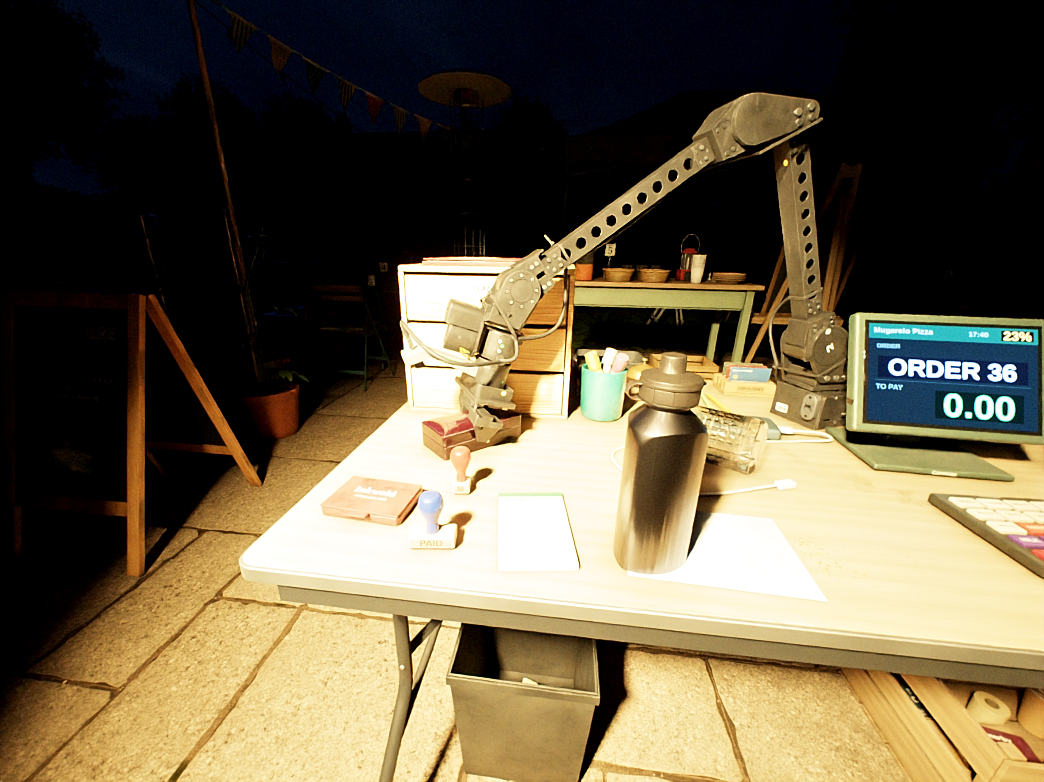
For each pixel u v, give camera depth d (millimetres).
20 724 946
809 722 978
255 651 1132
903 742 882
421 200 17328
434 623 741
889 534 468
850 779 870
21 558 1443
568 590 385
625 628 384
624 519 396
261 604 1287
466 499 524
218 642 1157
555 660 1047
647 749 922
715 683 1070
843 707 1011
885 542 455
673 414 360
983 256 3016
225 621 1223
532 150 4366
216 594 1323
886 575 408
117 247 4743
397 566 412
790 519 493
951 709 781
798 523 486
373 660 1114
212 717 970
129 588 1338
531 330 728
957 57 8052
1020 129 8463
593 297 2612
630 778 869
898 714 899
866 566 420
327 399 3044
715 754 914
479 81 2371
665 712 997
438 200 17350
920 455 631
